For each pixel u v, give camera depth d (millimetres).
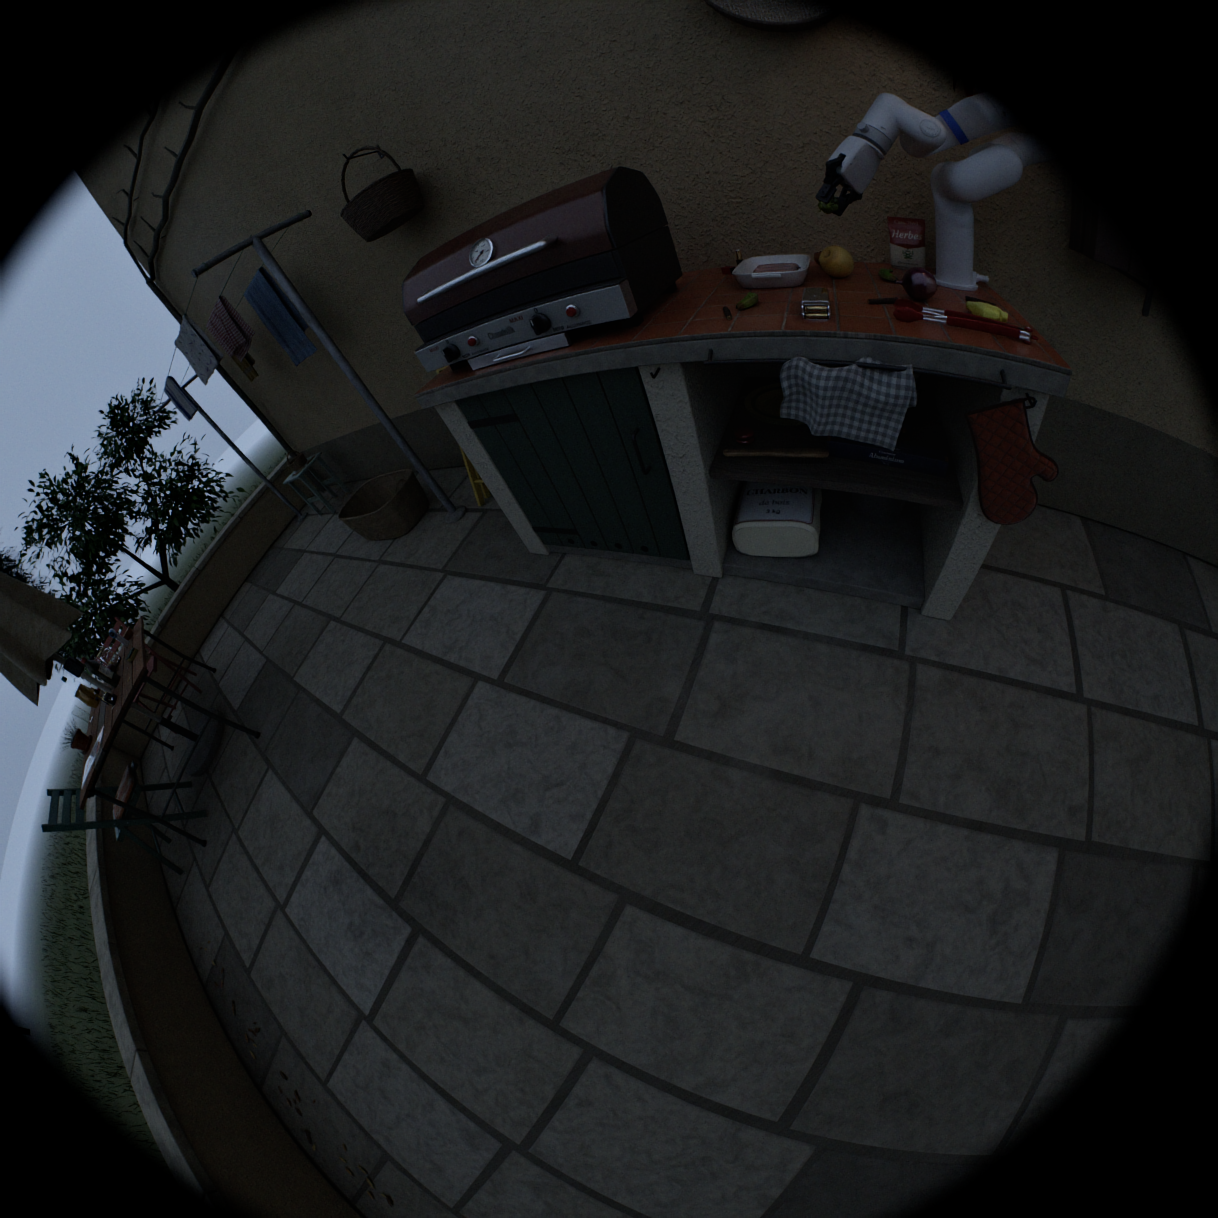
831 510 1214
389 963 951
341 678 1752
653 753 1074
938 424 796
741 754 984
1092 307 339
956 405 666
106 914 901
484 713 1349
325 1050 798
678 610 1296
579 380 880
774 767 933
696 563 1289
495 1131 577
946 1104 288
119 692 1287
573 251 630
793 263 719
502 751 1244
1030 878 497
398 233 1139
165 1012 730
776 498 1133
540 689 1322
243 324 1308
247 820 1496
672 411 850
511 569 1702
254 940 1119
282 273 993
